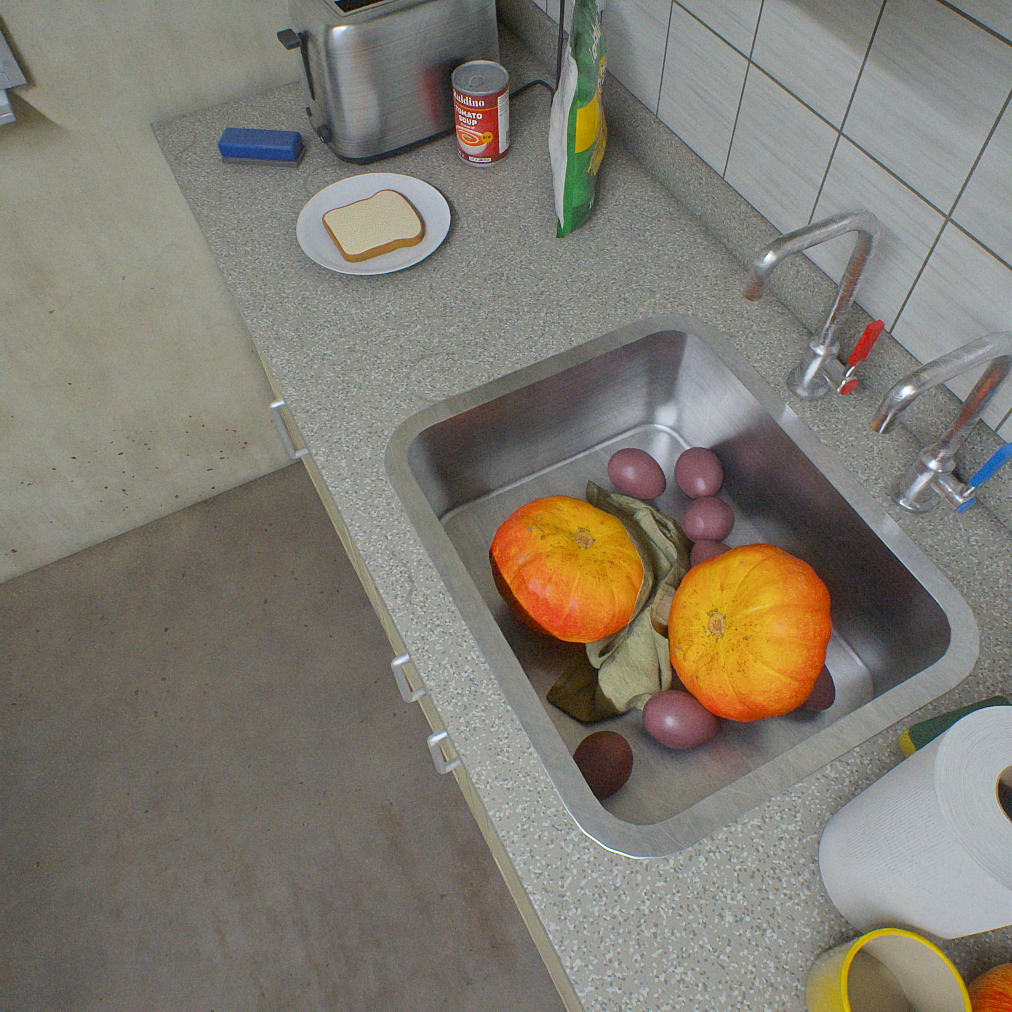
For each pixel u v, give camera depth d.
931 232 0.788
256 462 1.939
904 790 0.526
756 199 0.996
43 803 1.583
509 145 1.179
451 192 1.142
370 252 1.055
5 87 1.117
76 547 1.867
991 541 0.831
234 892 1.494
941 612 0.794
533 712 0.743
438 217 1.094
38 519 1.751
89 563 1.866
